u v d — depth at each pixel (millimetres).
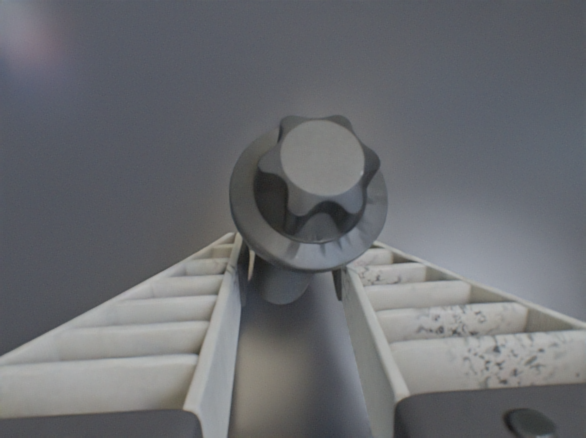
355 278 84
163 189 137
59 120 141
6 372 61
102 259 127
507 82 166
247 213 74
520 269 140
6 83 143
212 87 151
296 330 126
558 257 143
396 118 155
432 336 71
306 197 64
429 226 142
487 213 146
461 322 71
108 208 133
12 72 145
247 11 164
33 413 63
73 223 130
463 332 71
